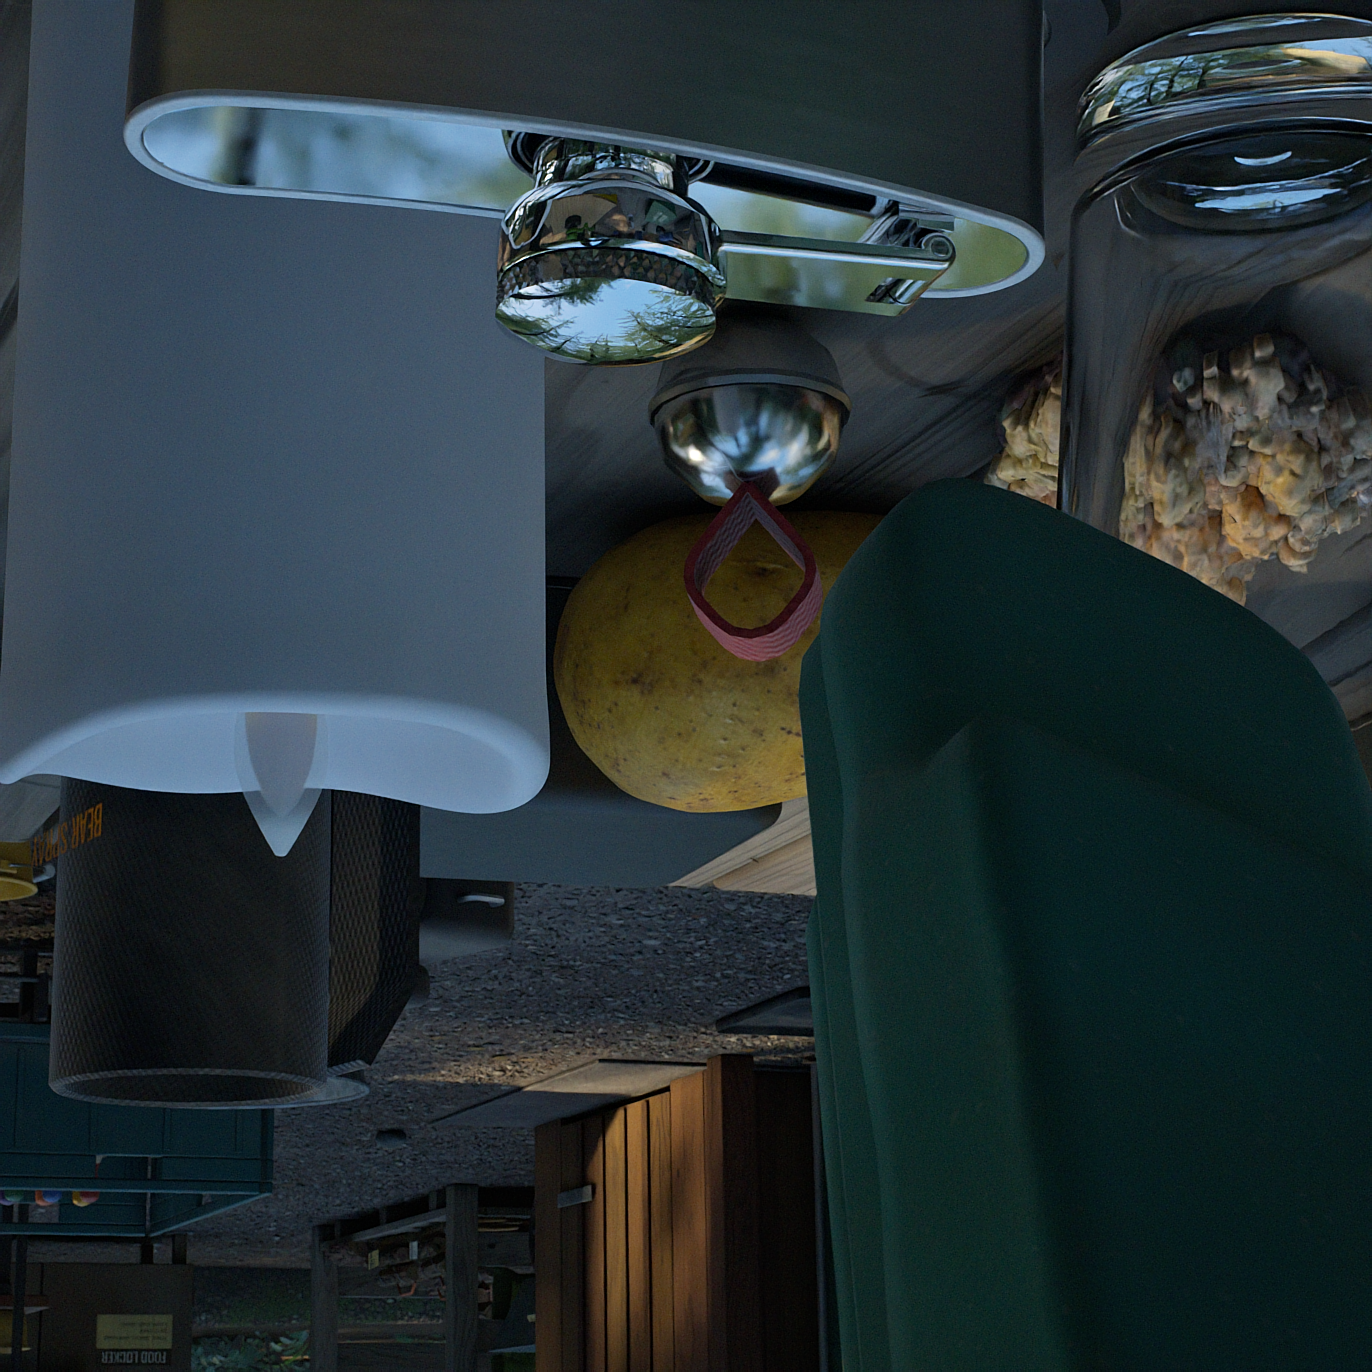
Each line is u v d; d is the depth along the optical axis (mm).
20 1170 4816
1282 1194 105
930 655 132
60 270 402
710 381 555
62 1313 11464
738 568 660
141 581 381
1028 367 605
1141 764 132
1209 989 113
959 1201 105
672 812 735
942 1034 112
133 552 382
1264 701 143
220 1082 685
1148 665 139
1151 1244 98
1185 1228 100
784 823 1025
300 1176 9774
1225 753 137
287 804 409
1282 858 125
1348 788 141
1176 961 114
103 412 390
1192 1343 95
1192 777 134
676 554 664
